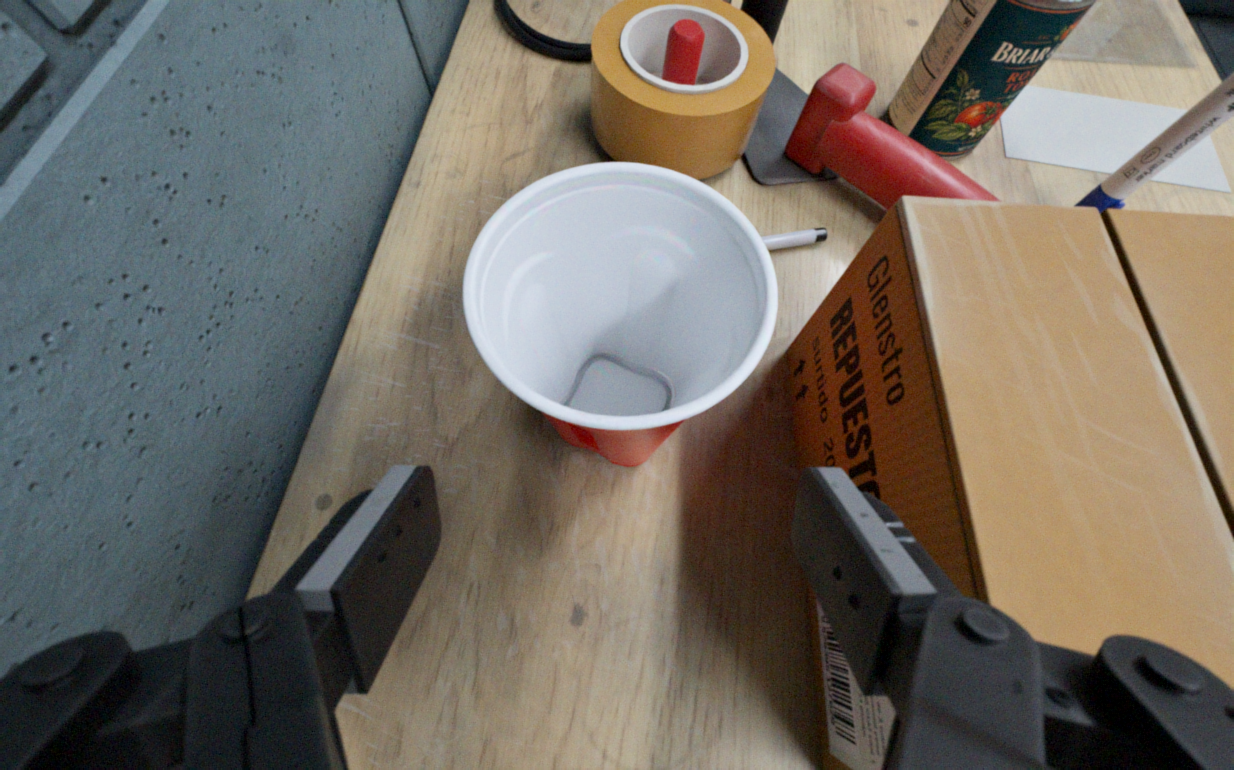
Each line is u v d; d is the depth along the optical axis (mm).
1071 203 331
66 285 147
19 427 139
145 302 171
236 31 194
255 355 223
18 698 55
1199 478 135
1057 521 129
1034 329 152
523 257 184
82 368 153
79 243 149
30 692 56
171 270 179
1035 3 252
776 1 321
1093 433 139
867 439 185
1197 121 247
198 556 205
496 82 364
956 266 161
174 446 188
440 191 322
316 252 257
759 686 217
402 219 312
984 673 59
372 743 206
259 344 225
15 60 130
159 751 60
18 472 140
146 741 59
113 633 63
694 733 210
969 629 63
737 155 320
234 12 193
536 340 210
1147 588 123
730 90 282
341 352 275
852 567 84
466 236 308
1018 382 145
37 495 145
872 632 77
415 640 221
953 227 167
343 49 260
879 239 185
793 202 325
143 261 168
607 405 262
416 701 212
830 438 217
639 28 303
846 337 207
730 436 261
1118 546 127
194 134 182
